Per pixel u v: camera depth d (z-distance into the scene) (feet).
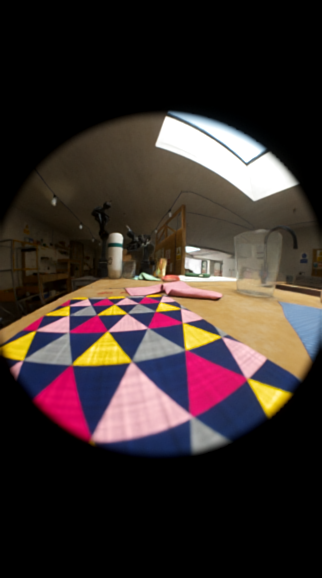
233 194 4.149
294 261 5.358
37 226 5.456
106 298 0.610
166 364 0.178
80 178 3.125
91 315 0.365
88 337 0.235
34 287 4.604
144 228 10.862
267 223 5.874
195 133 2.403
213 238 12.696
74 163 2.257
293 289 1.575
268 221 5.559
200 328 0.312
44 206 4.138
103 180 3.623
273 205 3.773
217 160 2.962
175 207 6.519
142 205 6.332
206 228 9.759
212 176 3.318
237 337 0.250
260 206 4.336
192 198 5.278
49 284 7.916
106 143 1.843
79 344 0.201
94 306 0.462
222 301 0.617
